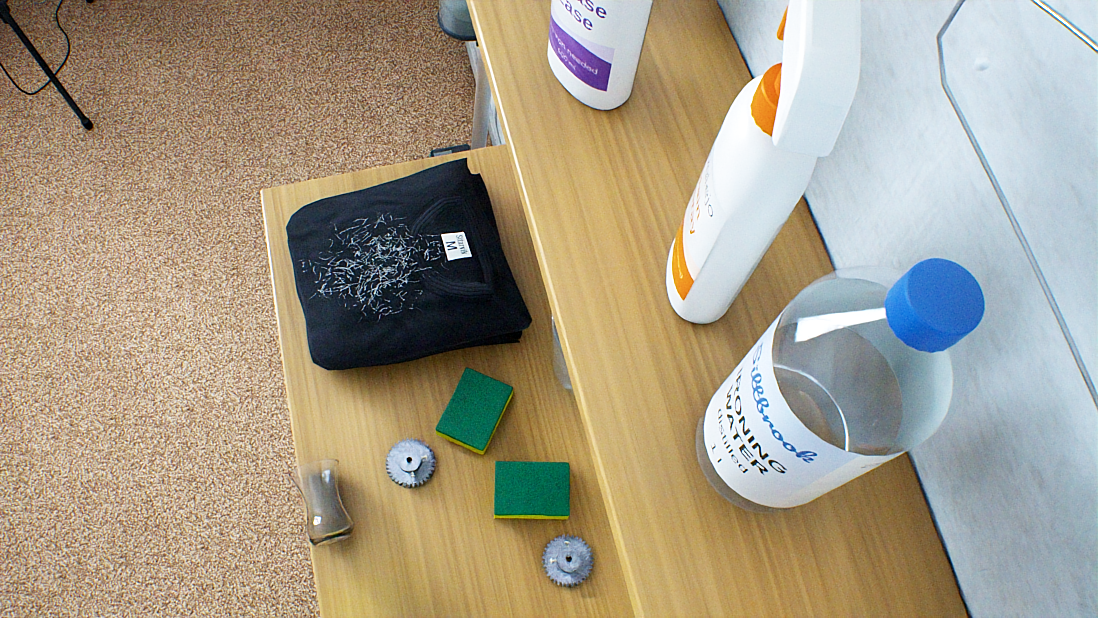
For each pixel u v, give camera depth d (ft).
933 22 1.255
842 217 1.670
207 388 5.793
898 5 1.332
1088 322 1.068
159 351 5.883
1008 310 1.228
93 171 6.442
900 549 1.511
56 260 6.127
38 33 6.973
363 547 2.833
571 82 1.835
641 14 1.588
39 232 6.213
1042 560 1.247
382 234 3.076
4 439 5.577
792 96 1.019
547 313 3.200
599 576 2.829
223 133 6.622
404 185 3.199
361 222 3.102
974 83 1.195
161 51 6.928
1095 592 1.136
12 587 5.195
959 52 1.212
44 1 7.074
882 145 1.474
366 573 2.800
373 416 3.014
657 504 1.528
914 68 1.331
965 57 1.201
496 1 1.978
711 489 1.542
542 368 3.113
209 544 5.379
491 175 3.429
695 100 1.888
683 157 1.825
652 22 1.973
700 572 1.483
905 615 1.464
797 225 1.771
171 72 6.844
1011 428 1.273
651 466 1.555
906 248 1.469
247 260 6.191
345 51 6.989
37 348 5.848
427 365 3.099
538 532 2.879
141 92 6.754
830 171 1.678
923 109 1.332
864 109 1.505
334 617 2.738
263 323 6.001
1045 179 1.095
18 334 5.883
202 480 5.541
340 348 2.919
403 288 2.994
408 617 2.750
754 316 1.683
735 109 1.249
